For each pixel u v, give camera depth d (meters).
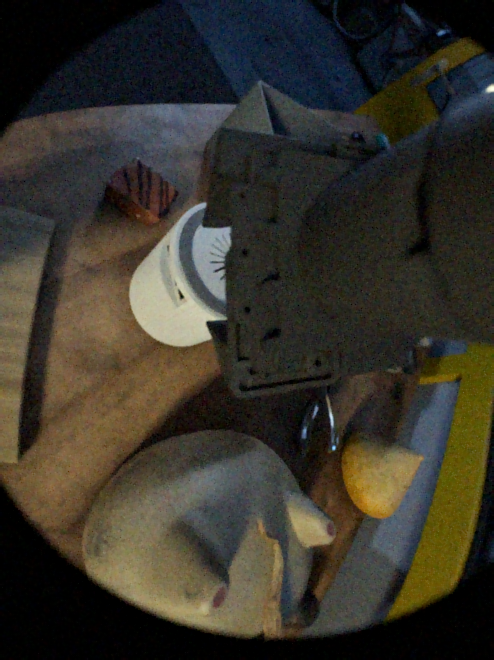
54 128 0.262
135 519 0.172
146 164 0.330
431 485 0.534
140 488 0.188
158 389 0.282
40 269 0.221
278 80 2.164
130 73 1.245
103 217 0.283
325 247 0.084
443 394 0.746
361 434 0.422
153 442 0.266
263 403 0.364
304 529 0.209
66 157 0.267
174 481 0.194
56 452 0.210
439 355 0.911
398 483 0.366
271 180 0.098
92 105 1.085
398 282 0.062
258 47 2.105
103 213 0.284
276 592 0.174
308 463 0.389
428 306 0.059
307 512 0.211
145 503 0.180
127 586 0.148
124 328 0.274
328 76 2.919
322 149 0.131
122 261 0.287
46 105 0.944
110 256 0.280
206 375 0.321
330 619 0.386
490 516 3.283
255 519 0.193
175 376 0.297
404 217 0.058
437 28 3.041
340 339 0.110
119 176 0.276
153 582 0.146
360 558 0.472
